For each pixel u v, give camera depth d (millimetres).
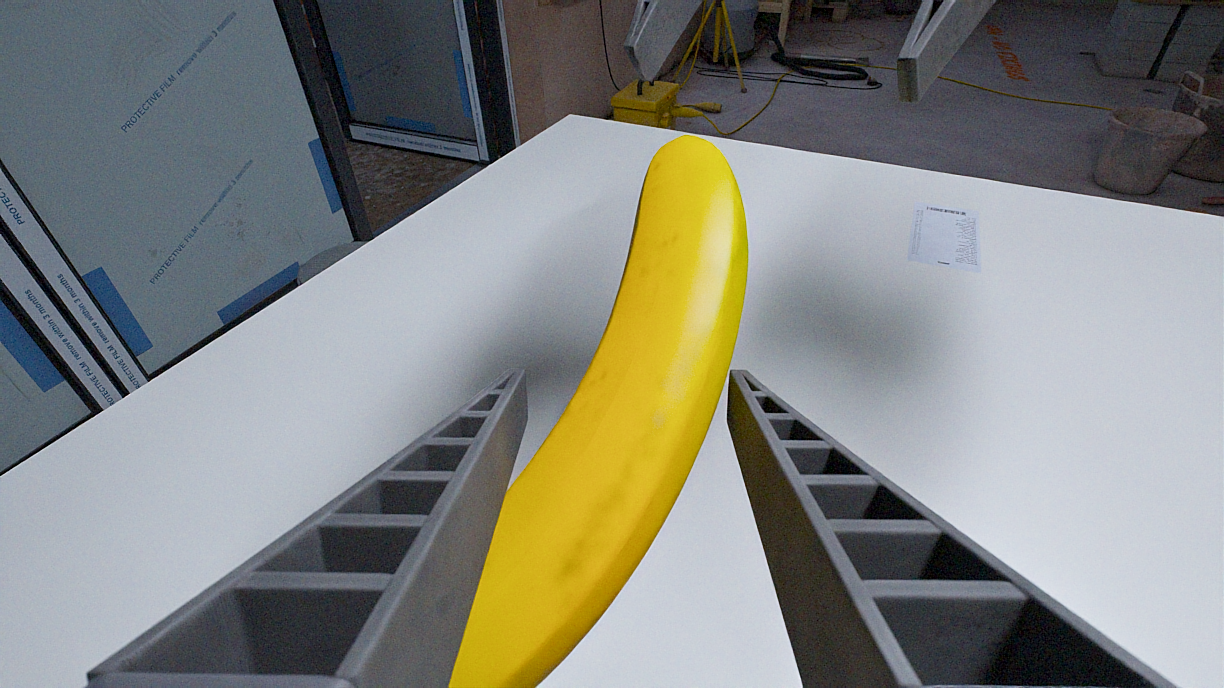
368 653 58
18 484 499
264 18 1707
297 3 1761
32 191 1340
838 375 572
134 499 484
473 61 2630
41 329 1399
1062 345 595
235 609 68
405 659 66
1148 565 418
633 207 841
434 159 3019
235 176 1744
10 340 1370
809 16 4888
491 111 2898
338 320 659
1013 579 68
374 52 2851
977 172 2738
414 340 629
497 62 2670
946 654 68
